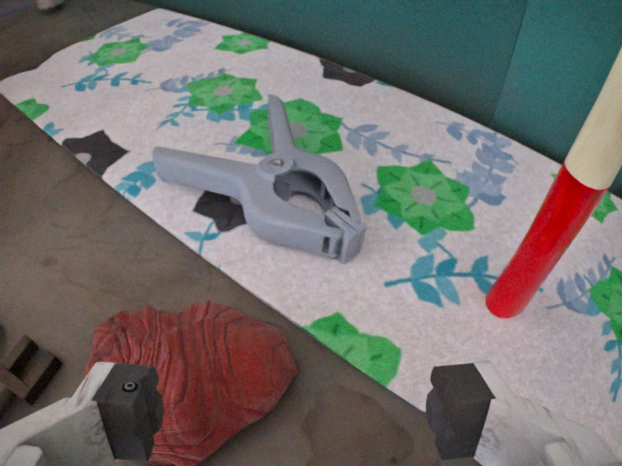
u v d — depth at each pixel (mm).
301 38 542
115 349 216
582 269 300
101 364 92
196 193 339
